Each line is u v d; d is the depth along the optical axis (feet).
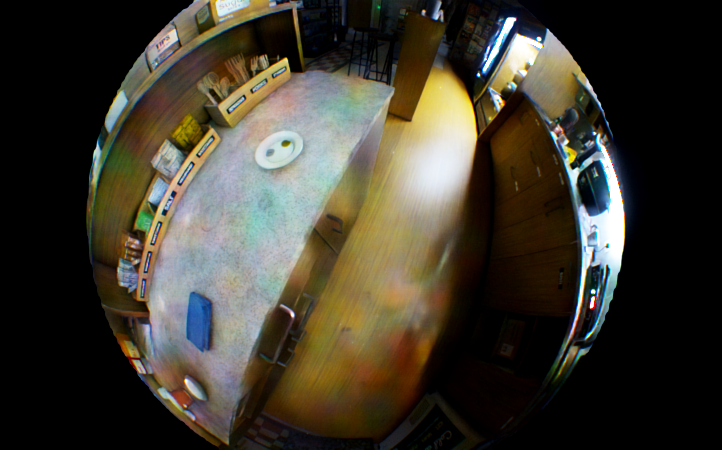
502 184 3.743
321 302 3.287
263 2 0.392
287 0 2.891
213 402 0.333
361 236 3.828
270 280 0.738
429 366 2.761
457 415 1.145
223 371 0.500
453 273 3.587
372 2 6.583
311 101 1.214
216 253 0.758
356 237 3.816
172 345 0.455
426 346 2.966
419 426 1.461
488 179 4.664
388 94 1.297
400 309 3.290
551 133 1.696
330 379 2.629
